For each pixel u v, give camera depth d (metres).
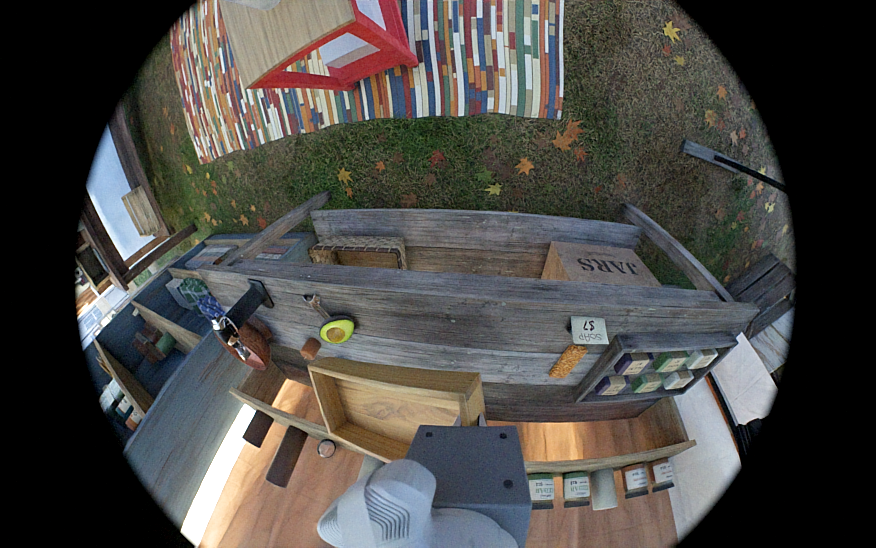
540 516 0.517
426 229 0.924
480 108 0.790
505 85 0.717
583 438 0.710
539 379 0.532
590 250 0.794
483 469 0.128
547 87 0.688
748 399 0.500
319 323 0.533
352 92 0.803
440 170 0.972
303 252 1.210
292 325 0.571
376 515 0.072
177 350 0.953
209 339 0.648
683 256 0.534
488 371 0.538
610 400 0.500
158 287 1.004
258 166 1.057
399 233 0.955
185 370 0.531
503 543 0.073
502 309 0.402
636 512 0.437
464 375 0.254
